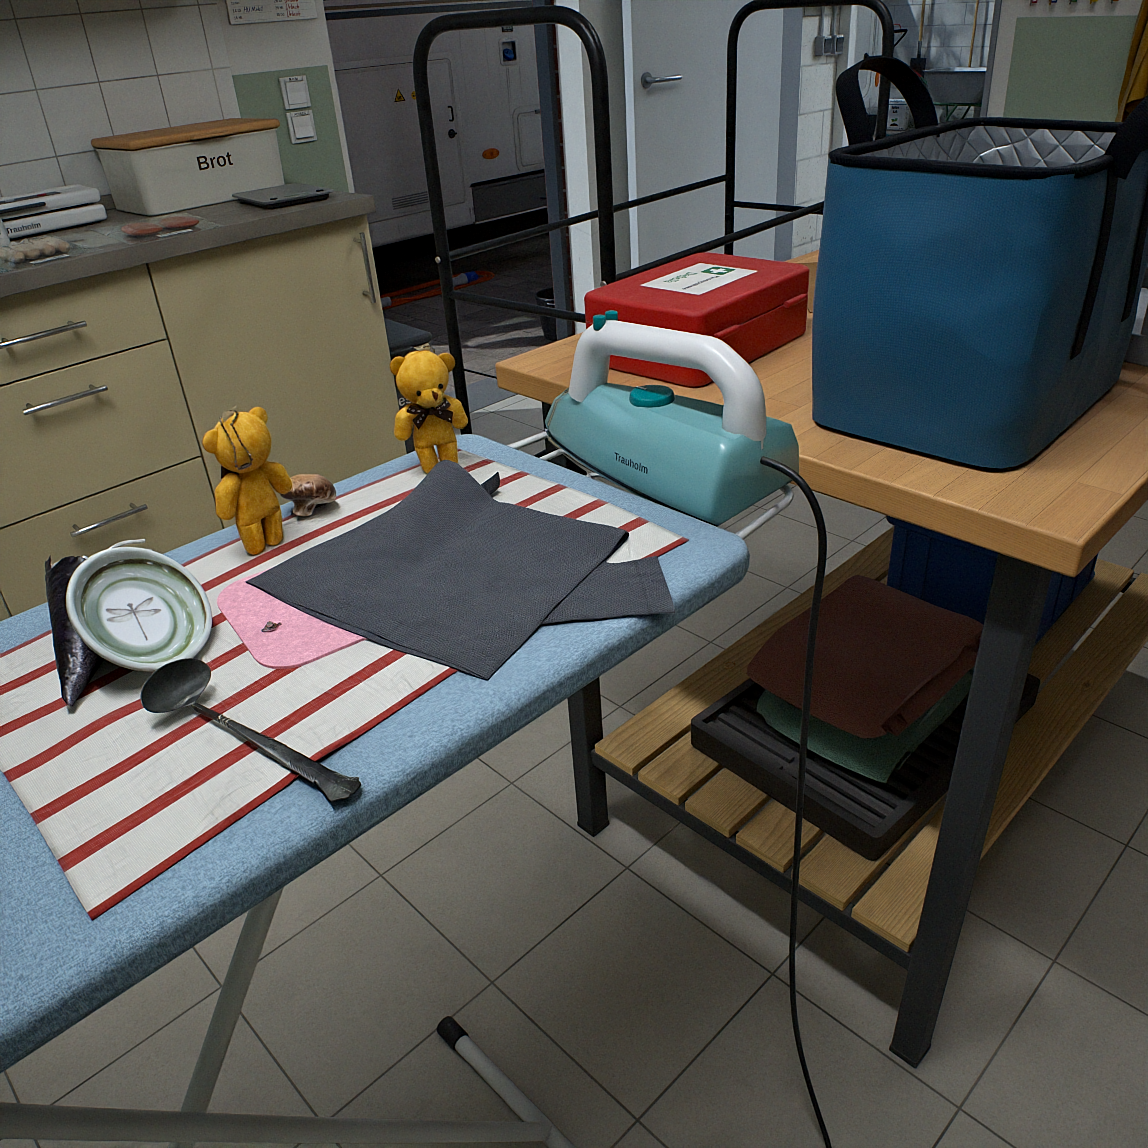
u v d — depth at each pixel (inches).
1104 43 113.11
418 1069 49.91
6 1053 15.82
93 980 16.69
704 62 132.67
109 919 17.55
